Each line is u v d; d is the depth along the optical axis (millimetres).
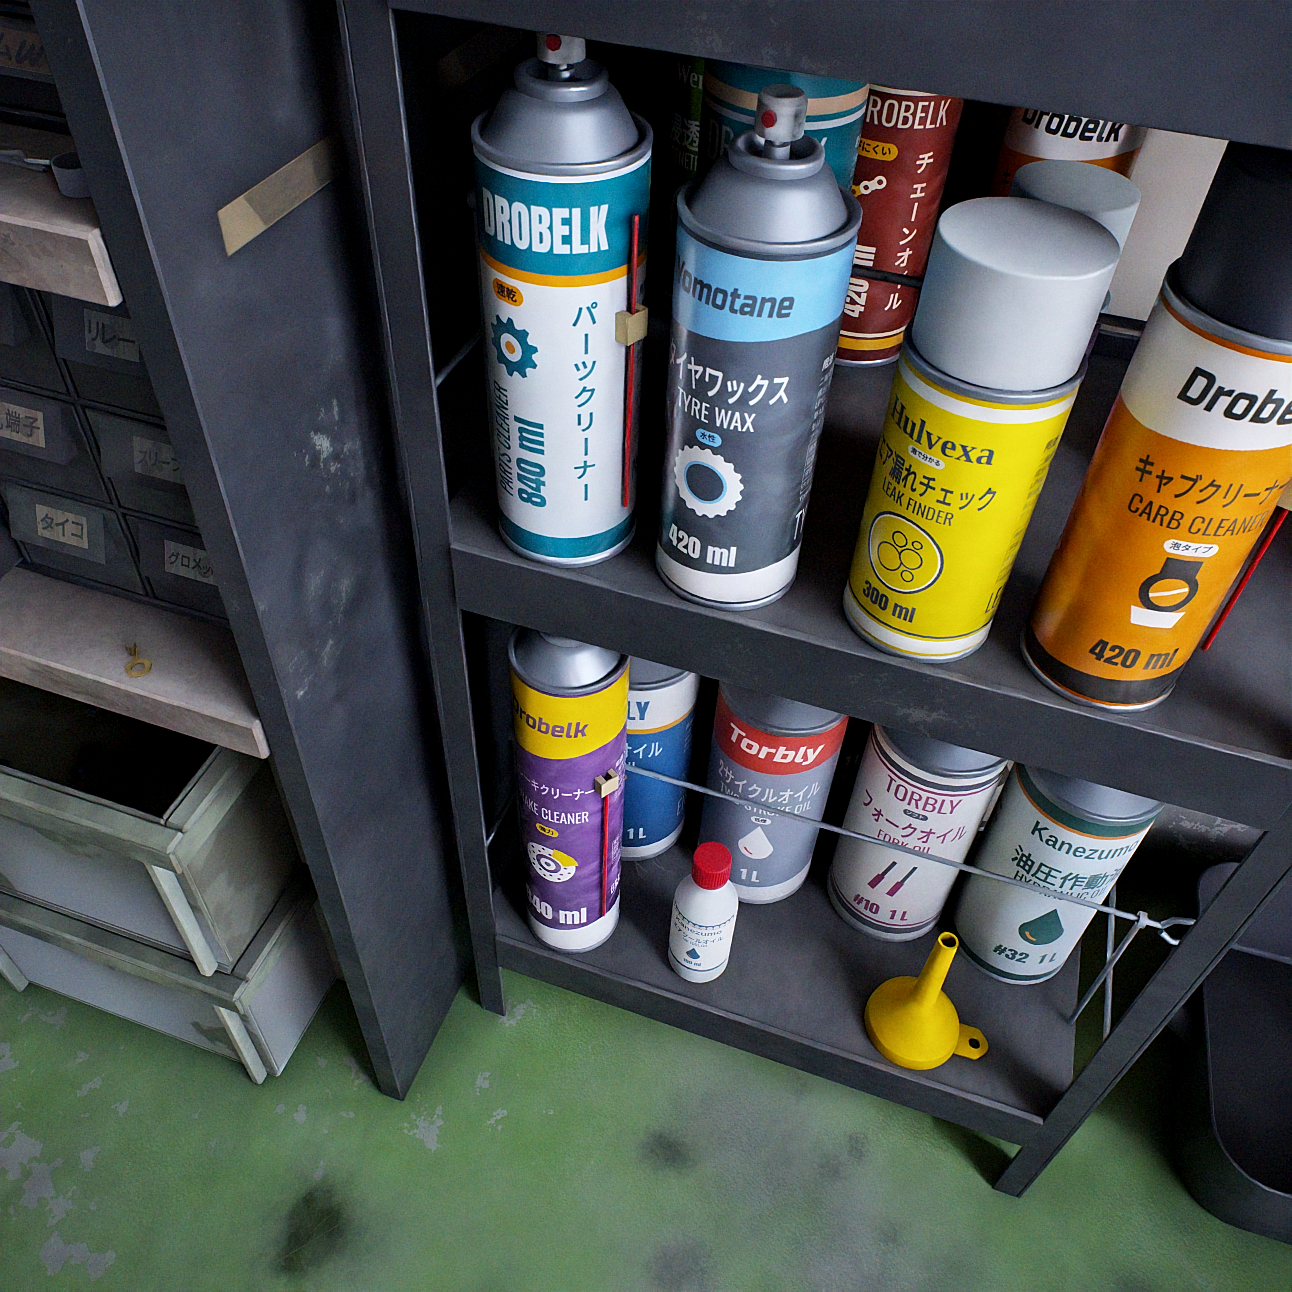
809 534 533
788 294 384
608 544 507
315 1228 745
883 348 636
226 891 675
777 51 320
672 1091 821
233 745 522
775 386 410
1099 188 425
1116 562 413
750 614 492
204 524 422
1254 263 330
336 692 534
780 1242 751
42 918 721
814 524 538
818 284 385
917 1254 749
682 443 443
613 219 397
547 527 492
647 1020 859
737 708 670
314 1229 745
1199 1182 762
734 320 392
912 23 304
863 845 730
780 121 365
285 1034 807
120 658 531
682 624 494
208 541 428
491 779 808
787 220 373
